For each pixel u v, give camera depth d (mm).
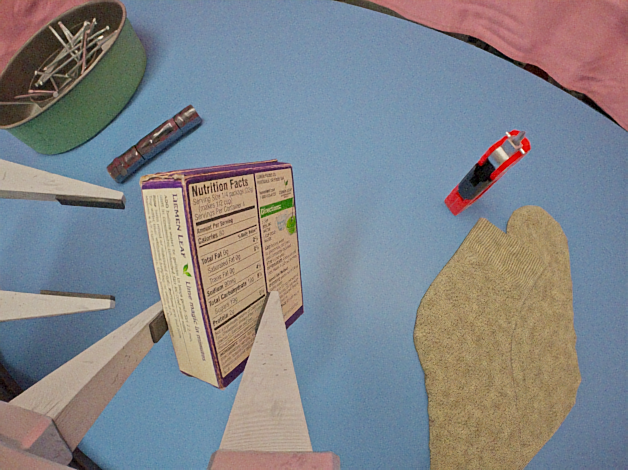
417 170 310
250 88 354
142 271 290
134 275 289
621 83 285
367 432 238
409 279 277
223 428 243
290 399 66
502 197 298
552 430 216
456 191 260
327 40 376
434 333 253
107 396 74
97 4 337
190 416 246
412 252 285
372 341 262
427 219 294
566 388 227
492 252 271
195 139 334
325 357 260
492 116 330
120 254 296
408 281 277
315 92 347
